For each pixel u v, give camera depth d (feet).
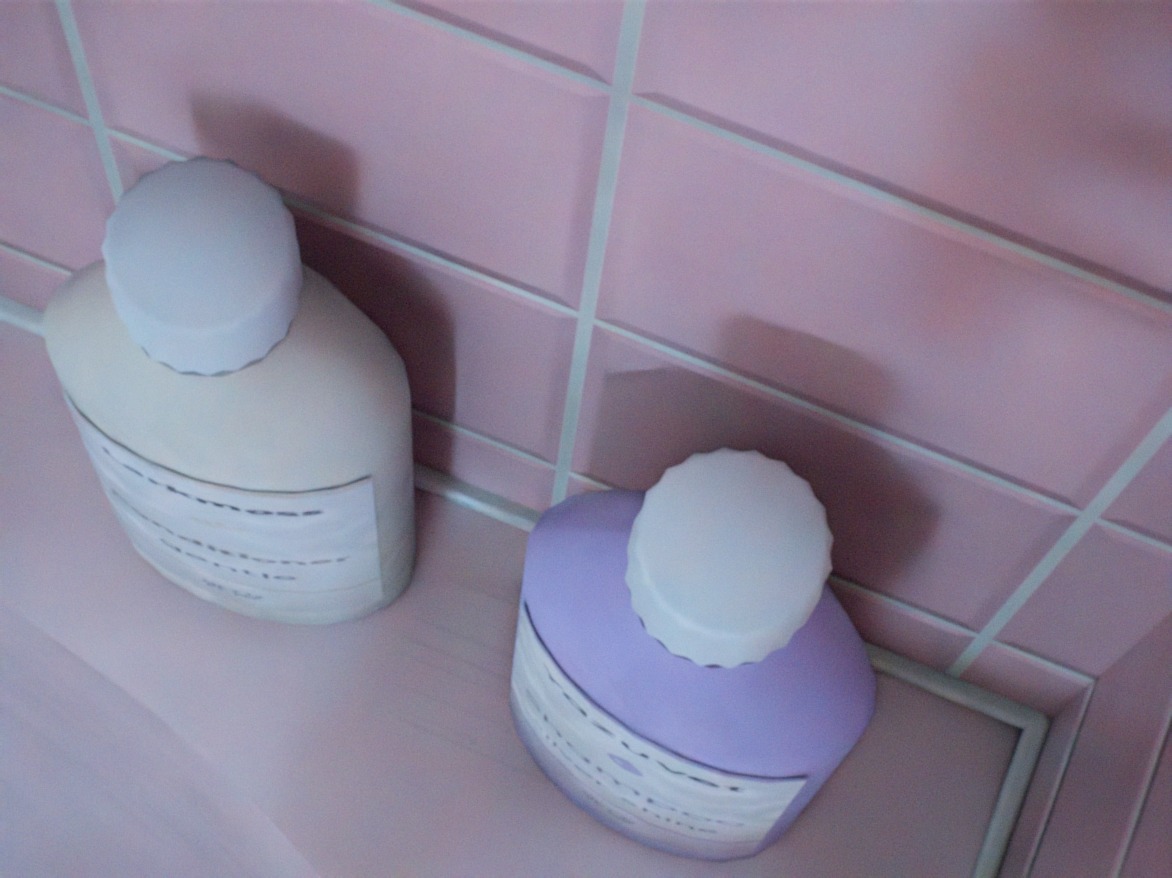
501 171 1.588
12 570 2.216
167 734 2.213
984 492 1.774
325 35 1.502
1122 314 1.434
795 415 1.779
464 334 1.889
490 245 1.708
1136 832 1.659
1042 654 2.057
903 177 1.385
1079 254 1.387
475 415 2.056
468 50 1.448
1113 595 1.865
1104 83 1.213
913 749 2.206
